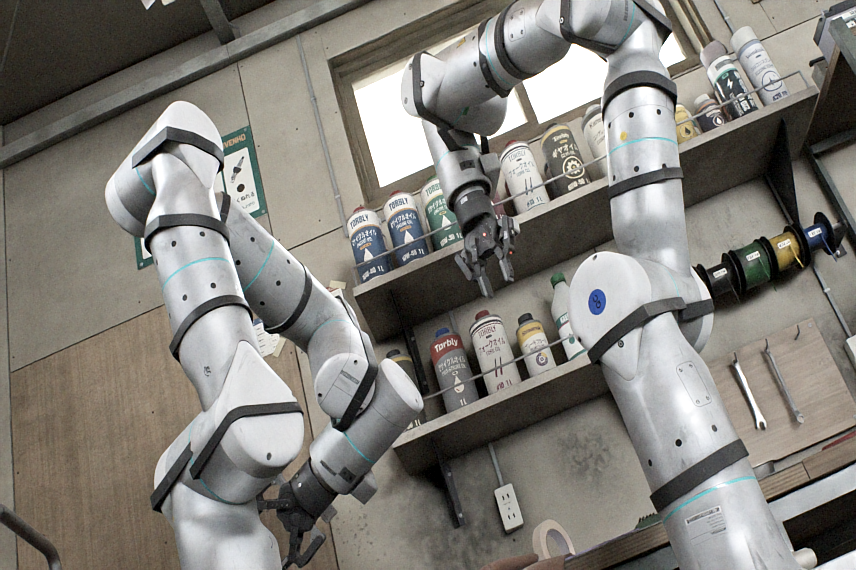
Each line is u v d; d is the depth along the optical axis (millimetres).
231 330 1062
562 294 1997
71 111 2732
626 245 1176
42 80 2688
